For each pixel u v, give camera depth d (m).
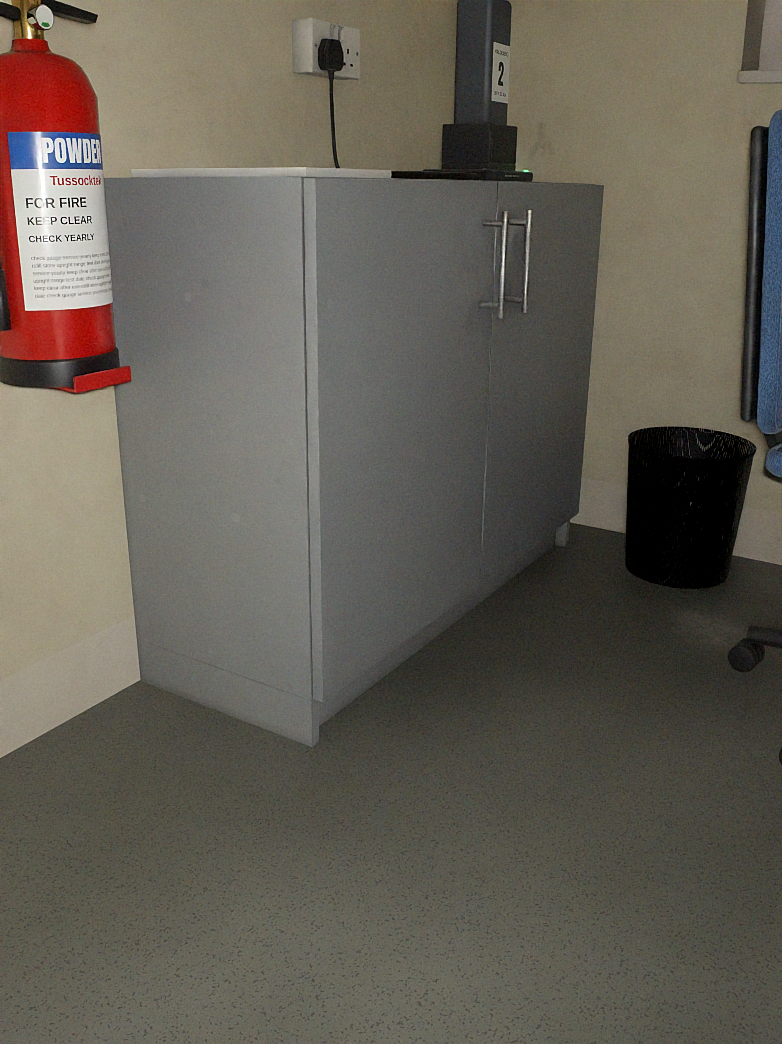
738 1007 0.947
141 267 1.307
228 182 1.185
